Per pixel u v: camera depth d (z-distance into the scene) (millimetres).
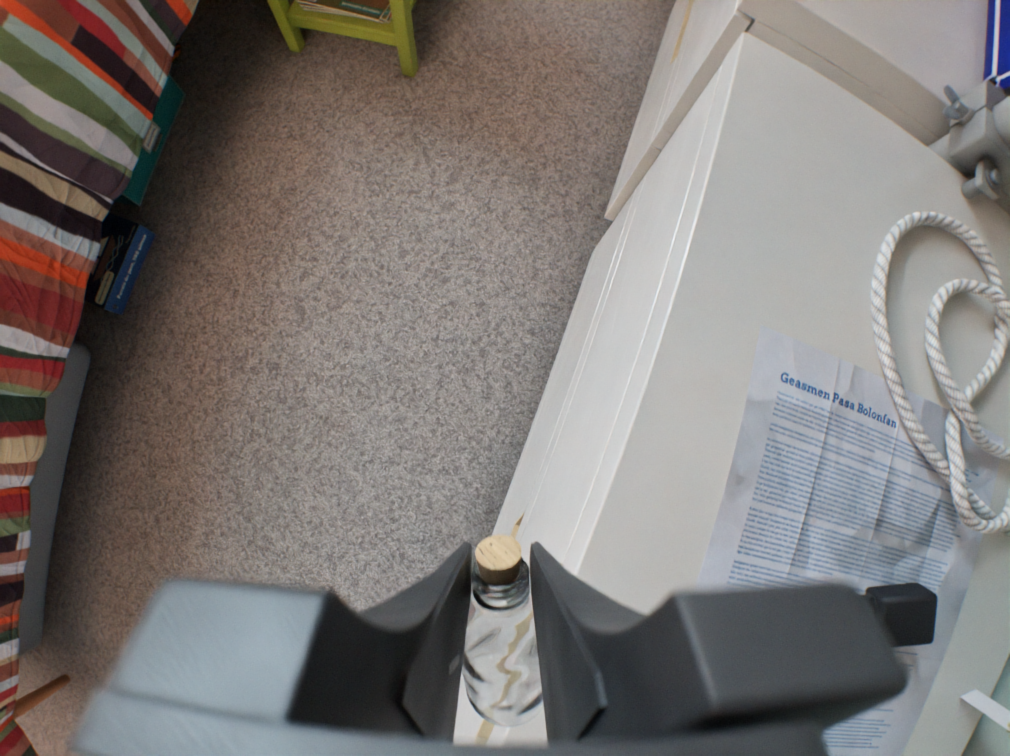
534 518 438
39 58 364
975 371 258
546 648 105
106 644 841
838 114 243
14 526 565
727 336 254
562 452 418
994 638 275
